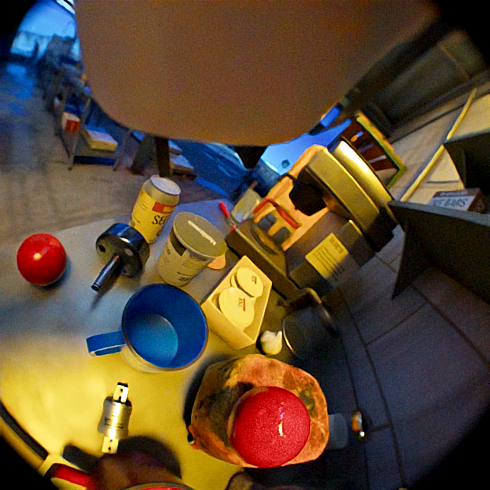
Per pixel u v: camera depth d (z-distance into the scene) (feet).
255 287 1.059
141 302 0.474
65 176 3.183
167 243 0.696
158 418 0.284
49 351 0.207
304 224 3.111
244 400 0.231
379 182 0.953
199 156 21.786
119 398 0.266
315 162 1.060
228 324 0.683
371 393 0.522
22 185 1.791
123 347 0.319
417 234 0.745
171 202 0.726
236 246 1.467
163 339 0.535
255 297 1.130
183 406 0.367
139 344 0.452
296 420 0.167
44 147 2.823
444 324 0.405
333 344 1.102
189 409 0.368
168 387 0.399
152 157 8.851
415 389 0.311
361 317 1.120
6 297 0.167
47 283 0.290
